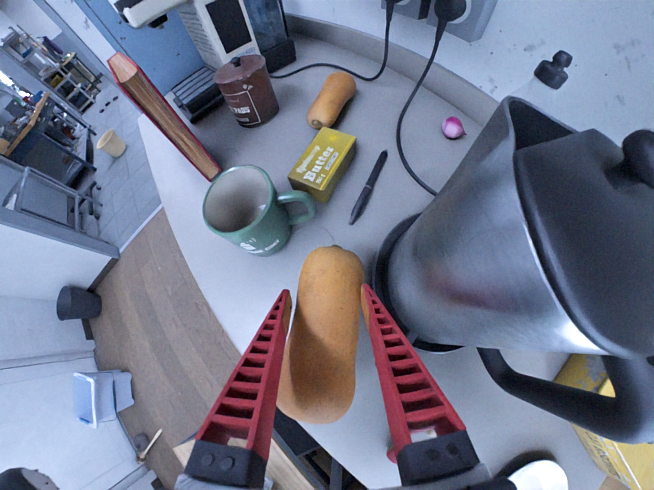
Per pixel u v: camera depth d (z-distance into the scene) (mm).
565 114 183
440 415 58
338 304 137
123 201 1512
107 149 1570
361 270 157
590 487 114
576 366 164
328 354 122
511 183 58
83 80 2727
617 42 88
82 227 1511
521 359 200
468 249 86
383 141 314
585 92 144
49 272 858
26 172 788
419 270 141
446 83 306
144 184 1531
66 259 930
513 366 200
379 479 175
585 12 93
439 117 326
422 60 305
